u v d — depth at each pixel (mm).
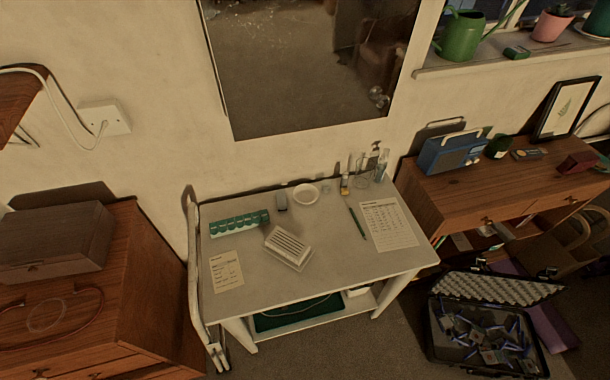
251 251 903
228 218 948
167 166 874
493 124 1136
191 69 669
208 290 823
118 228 841
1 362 620
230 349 1394
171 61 644
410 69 829
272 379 1316
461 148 976
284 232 876
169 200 993
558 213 1327
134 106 703
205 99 737
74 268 726
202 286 831
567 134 1187
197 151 860
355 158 1078
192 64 661
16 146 704
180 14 580
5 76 549
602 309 1520
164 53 628
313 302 1344
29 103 523
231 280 841
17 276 705
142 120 736
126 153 801
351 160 1081
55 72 602
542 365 1241
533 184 1034
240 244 919
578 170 1058
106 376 910
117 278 743
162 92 694
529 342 1302
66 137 719
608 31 935
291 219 982
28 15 521
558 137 1182
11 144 642
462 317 1346
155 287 960
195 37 619
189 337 1197
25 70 552
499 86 979
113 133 712
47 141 714
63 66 597
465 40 815
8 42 543
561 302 1543
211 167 924
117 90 663
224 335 1320
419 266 871
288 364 1354
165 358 927
